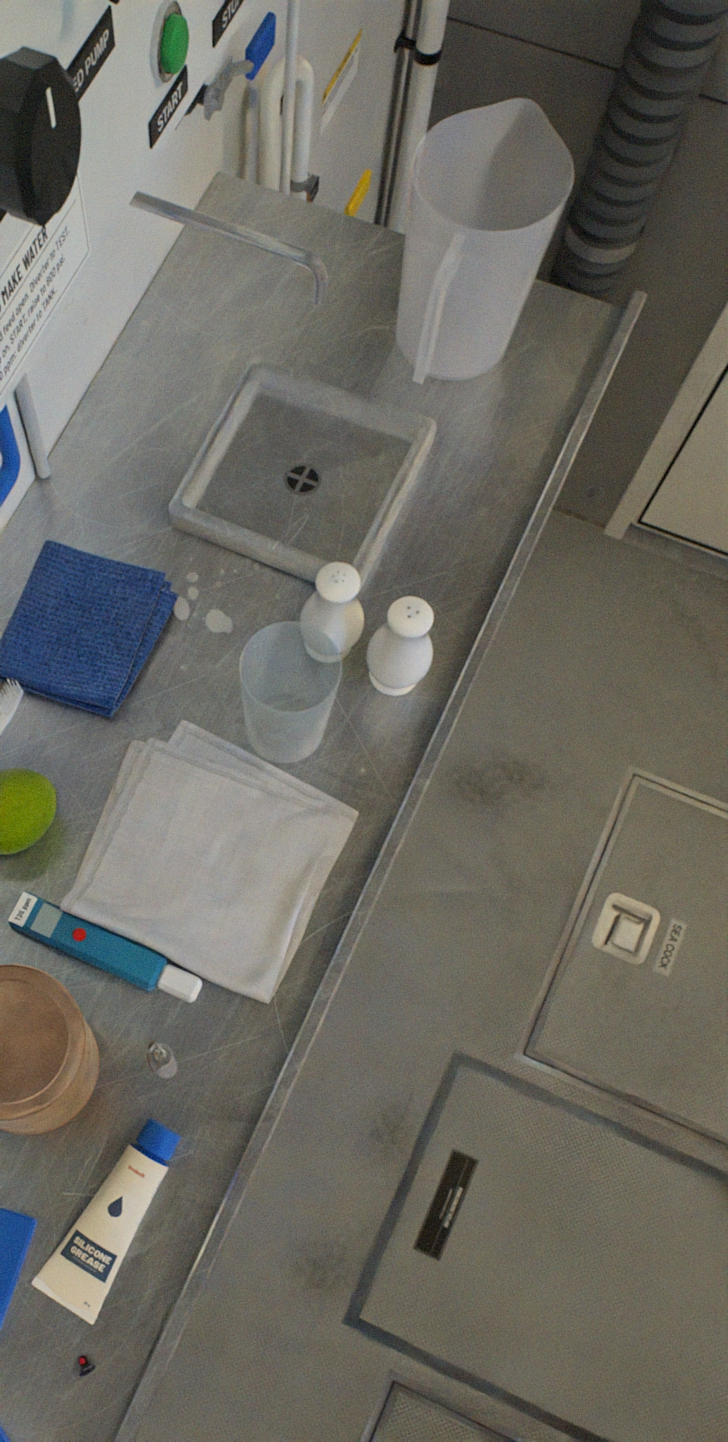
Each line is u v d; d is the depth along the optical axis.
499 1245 1.510
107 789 0.742
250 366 0.807
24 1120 0.578
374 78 1.170
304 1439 1.453
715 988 1.603
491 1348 1.474
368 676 0.760
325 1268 1.511
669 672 1.744
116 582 0.773
